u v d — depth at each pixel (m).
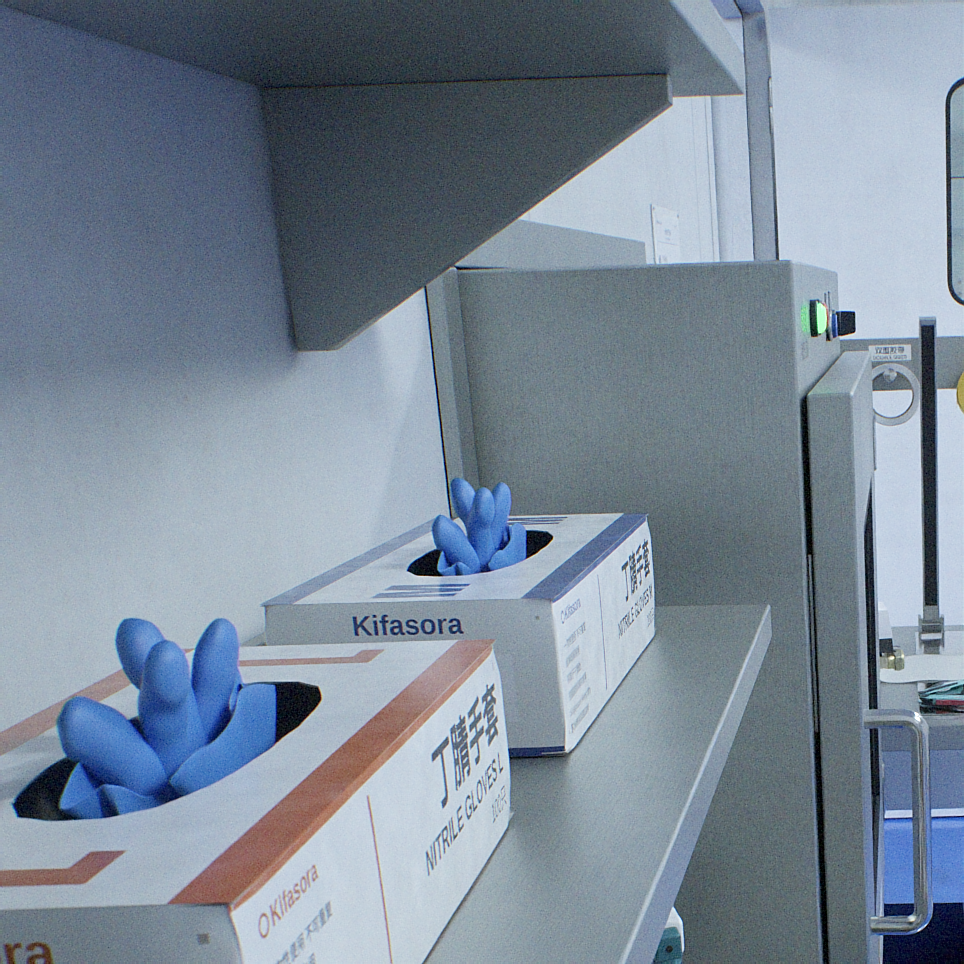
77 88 0.578
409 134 0.742
